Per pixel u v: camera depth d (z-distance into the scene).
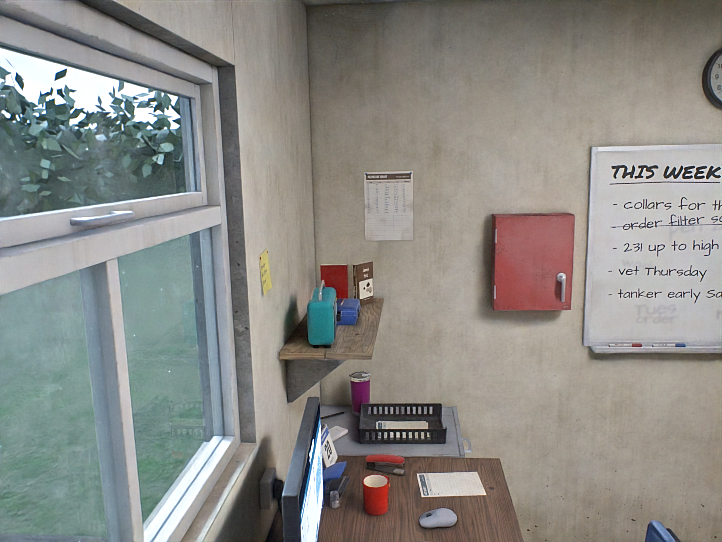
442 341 2.708
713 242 2.520
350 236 2.658
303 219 2.406
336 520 1.839
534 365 2.692
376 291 2.693
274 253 1.900
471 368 2.719
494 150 2.542
